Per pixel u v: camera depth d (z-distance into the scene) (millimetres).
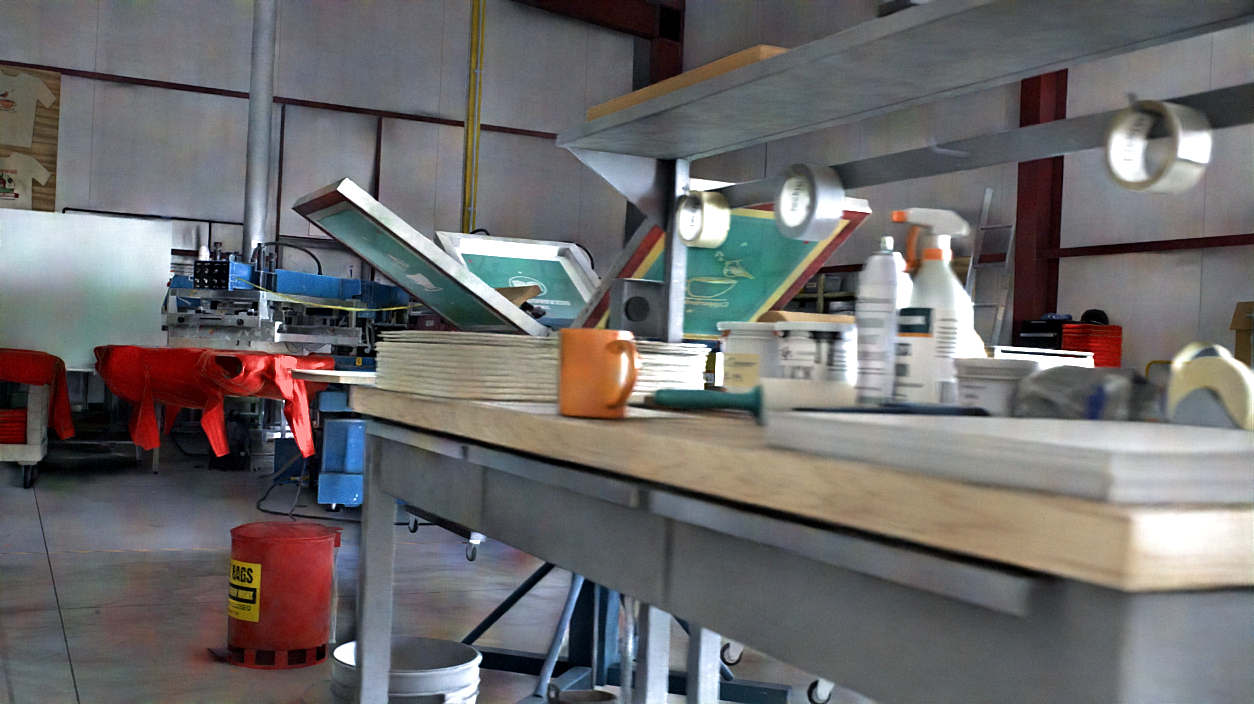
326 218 3226
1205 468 707
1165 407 8206
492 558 5858
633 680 3430
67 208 12397
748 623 1014
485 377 1724
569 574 5524
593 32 15213
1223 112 1267
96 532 6084
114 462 9470
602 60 15275
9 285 8314
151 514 6788
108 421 10280
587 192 15223
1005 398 1359
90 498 7332
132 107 12894
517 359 1747
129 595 4643
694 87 1764
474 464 1608
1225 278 7843
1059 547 683
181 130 13113
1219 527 666
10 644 3837
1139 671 666
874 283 1577
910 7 1377
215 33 13245
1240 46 7816
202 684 3491
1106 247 8447
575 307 4014
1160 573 647
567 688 3233
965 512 750
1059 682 718
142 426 6903
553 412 1429
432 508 1754
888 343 1571
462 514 1641
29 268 8369
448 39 14395
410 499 1848
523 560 5842
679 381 1866
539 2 13493
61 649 3805
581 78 15155
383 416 1888
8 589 4650
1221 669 710
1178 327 8141
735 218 2774
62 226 8459
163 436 12174
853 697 3674
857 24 11376
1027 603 743
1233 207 7813
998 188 9672
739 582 1029
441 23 14353
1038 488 723
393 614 4525
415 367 1826
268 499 7670
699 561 1088
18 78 12217
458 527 5805
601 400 1322
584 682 3356
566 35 15054
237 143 13370
